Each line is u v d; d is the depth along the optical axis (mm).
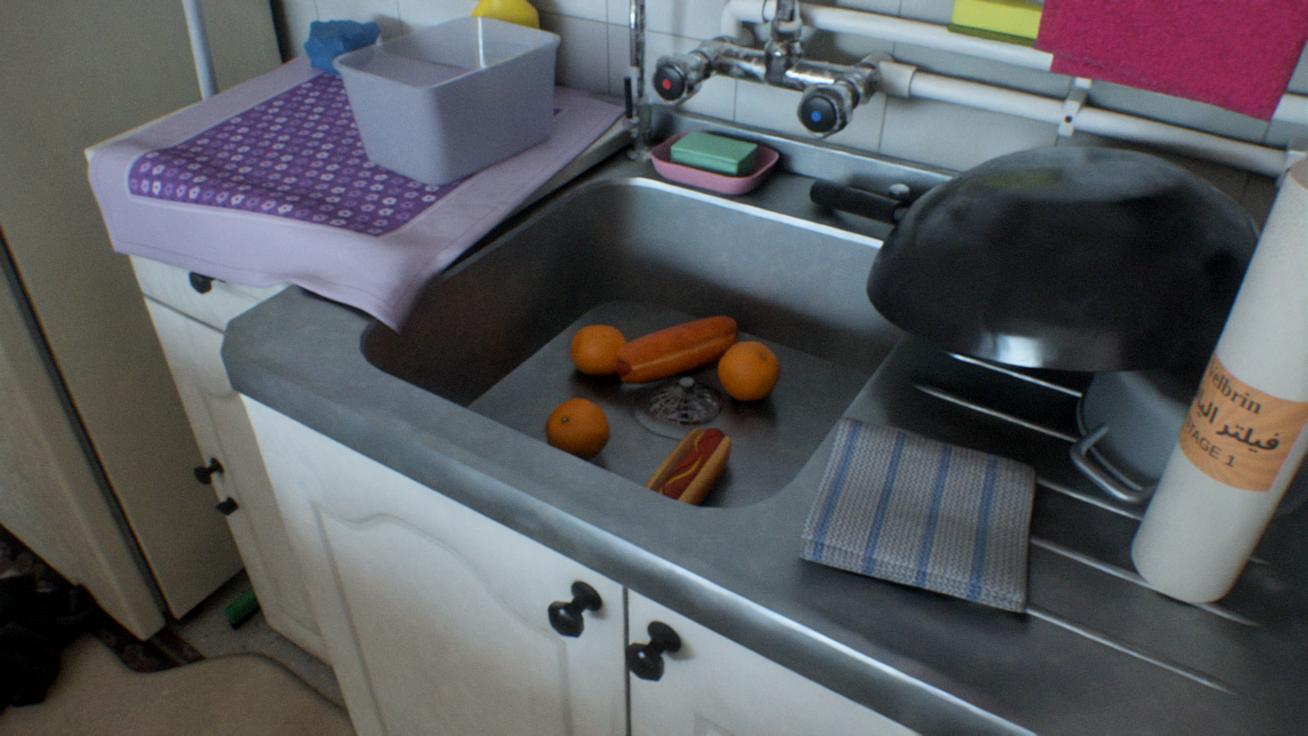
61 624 1496
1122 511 588
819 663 524
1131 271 569
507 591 717
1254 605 525
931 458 605
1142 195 599
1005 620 524
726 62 904
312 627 1414
